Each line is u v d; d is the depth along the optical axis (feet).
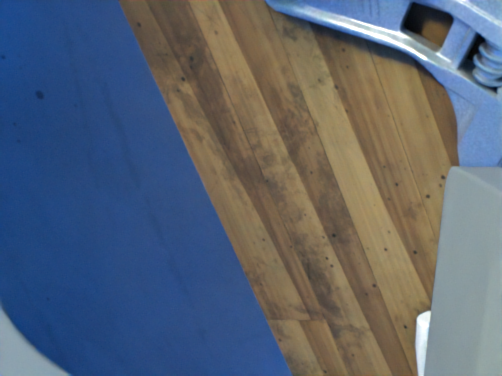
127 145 6.016
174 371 7.229
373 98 1.424
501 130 1.280
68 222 6.815
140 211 6.330
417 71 1.359
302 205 1.626
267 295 1.810
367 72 1.403
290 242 1.694
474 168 0.390
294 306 1.788
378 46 1.368
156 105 5.678
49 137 6.368
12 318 8.015
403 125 1.425
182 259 6.397
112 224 6.567
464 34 1.250
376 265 1.619
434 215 1.493
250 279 1.808
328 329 1.777
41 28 5.799
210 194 1.728
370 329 1.719
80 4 5.517
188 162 5.821
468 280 0.371
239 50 1.501
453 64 1.273
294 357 1.876
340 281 1.687
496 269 0.335
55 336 7.827
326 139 1.516
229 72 1.538
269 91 1.519
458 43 1.262
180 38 1.549
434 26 1.304
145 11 1.554
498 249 0.332
